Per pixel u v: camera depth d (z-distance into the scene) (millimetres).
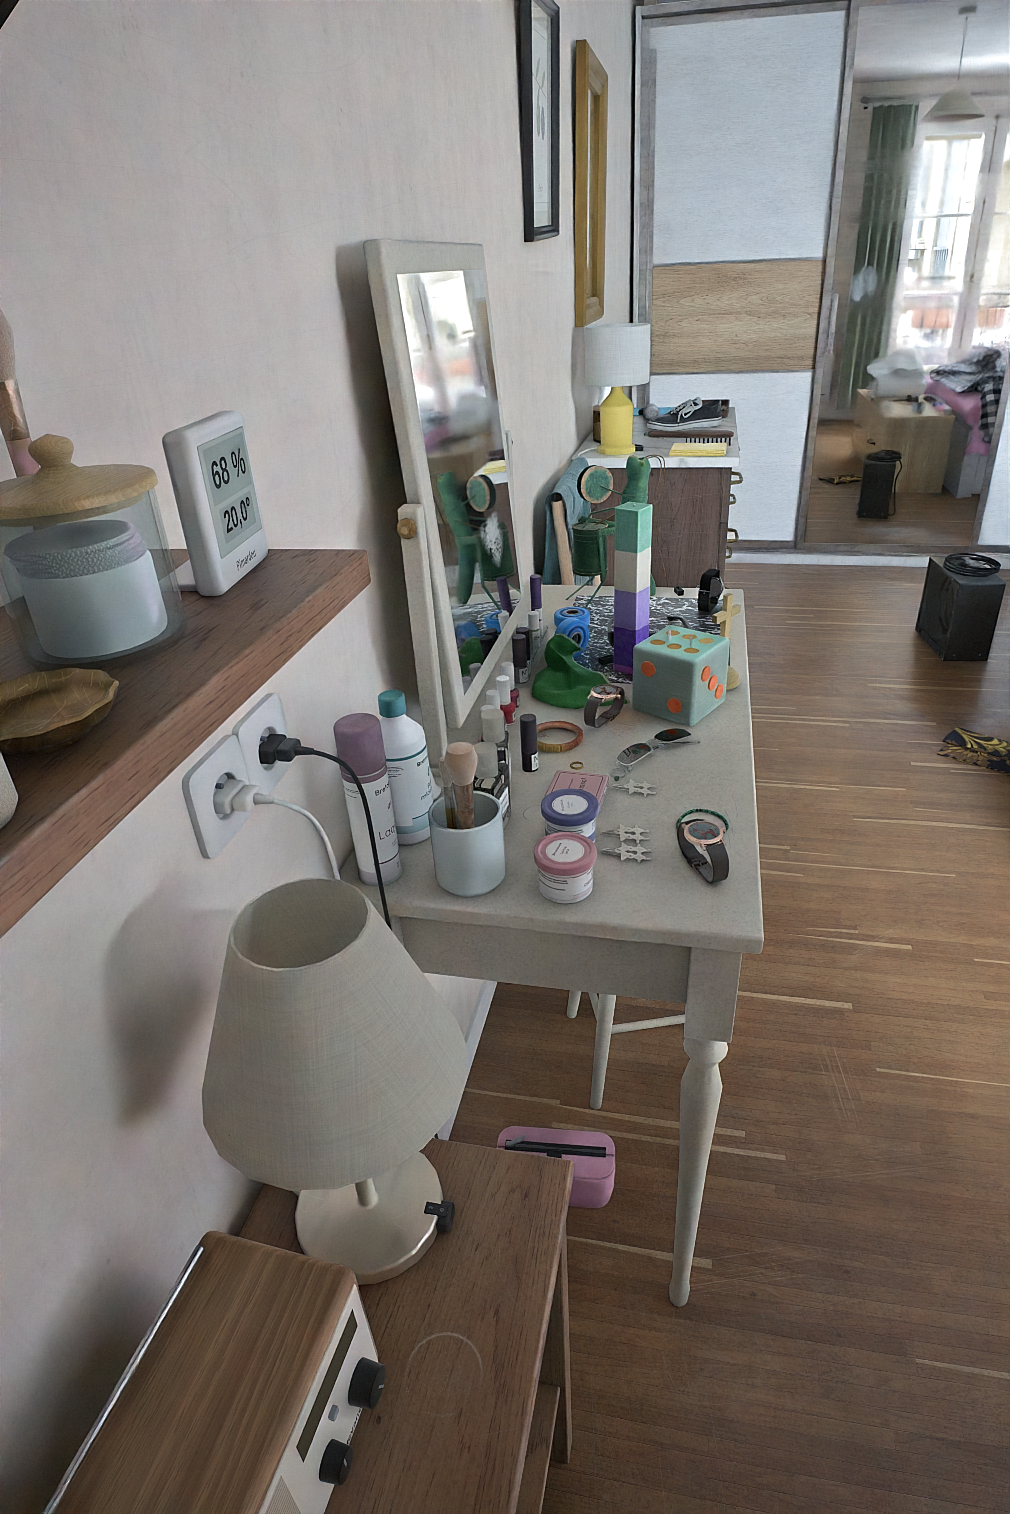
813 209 3390
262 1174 569
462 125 1220
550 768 1099
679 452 2267
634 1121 1497
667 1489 1029
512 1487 566
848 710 2773
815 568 4013
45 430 490
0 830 267
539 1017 1718
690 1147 1022
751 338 3679
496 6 1351
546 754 1131
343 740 822
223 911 723
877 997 1710
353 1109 559
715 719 1190
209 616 429
